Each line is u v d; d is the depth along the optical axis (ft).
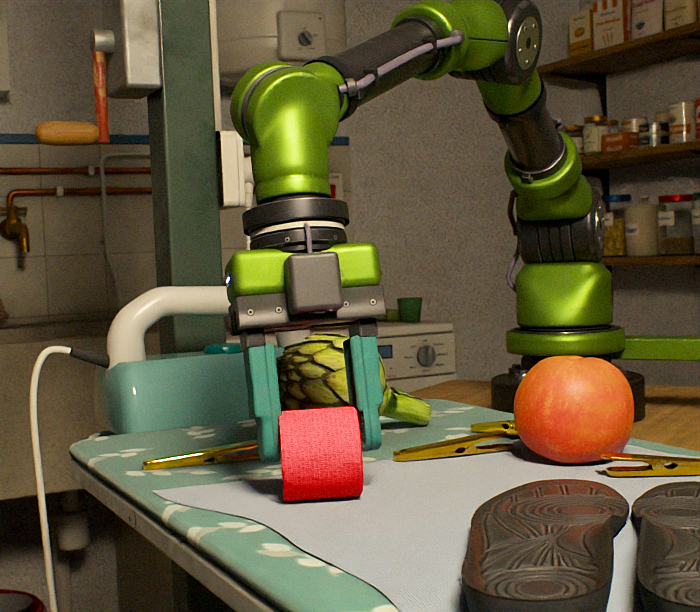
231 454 2.779
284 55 8.389
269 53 8.457
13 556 8.908
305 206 2.202
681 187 10.201
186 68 3.872
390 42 2.590
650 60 10.208
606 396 2.393
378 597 1.595
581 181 3.728
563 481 2.191
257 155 2.276
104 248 9.146
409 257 10.532
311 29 8.477
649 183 10.586
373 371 2.253
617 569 1.675
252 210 2.238
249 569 1.782
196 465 2.644
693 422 3.733
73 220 9.023
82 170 8.959
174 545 2.142
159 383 3.292
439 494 2.228
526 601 1.357
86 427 7.156
